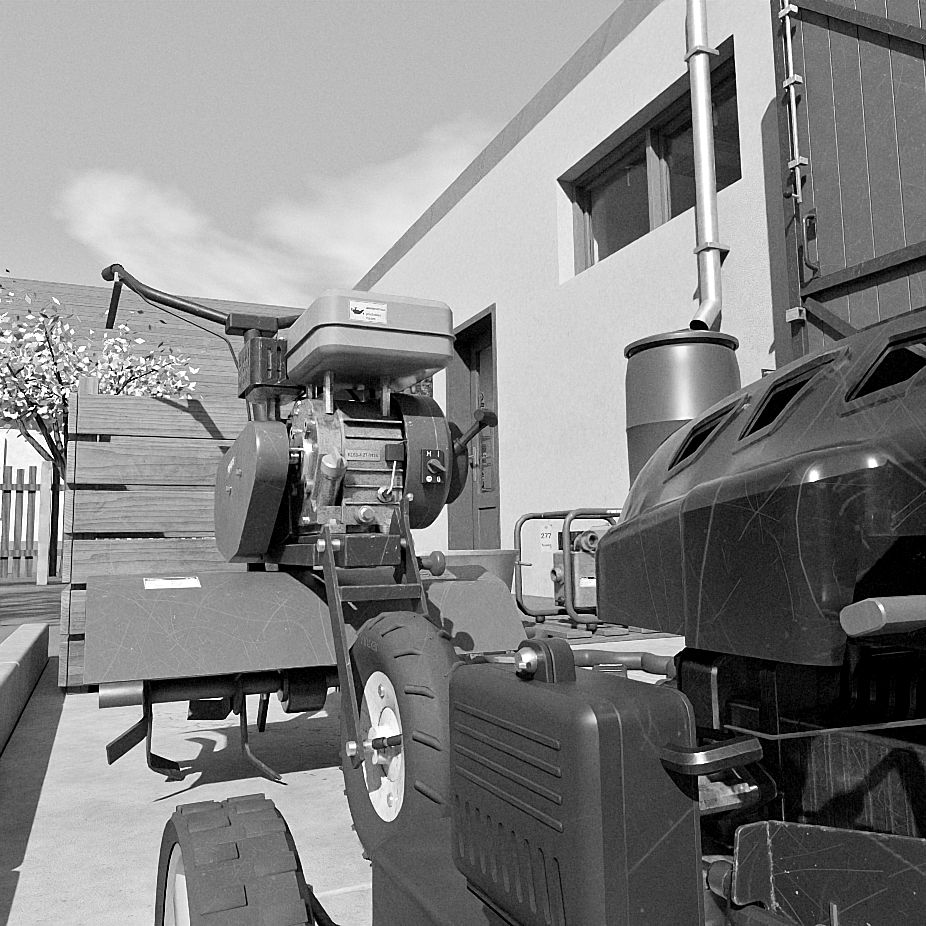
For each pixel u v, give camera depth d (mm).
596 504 4617
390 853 484
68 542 1879
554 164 5180
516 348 5585
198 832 373
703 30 3777
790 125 3057
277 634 1052
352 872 815
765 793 327
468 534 6591
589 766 267
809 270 2984
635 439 3377
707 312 3585
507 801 308
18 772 1209
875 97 2772
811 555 231
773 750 339
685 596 275
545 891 285
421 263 7355
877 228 2746
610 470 4500
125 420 1959
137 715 1616
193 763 1244
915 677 305
